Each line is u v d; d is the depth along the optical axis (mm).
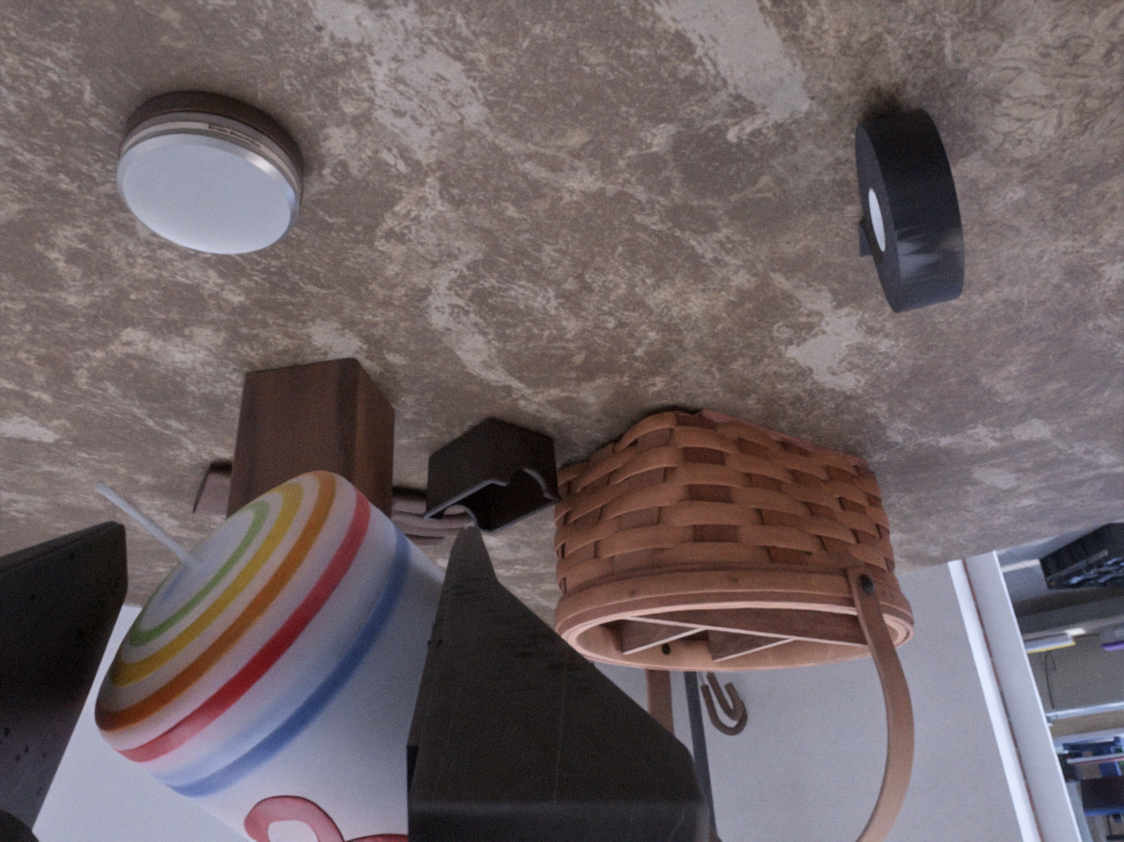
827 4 314
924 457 712
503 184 390
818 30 324
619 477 595
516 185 391
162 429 583
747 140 374
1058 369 585
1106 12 322
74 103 332
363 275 444
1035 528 912
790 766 2210
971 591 2207
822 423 640
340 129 354
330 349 506
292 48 317
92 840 846
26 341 477
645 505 563
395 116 350
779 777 2220
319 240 417
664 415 592
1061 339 548
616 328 505
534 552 873
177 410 560
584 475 639
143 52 313
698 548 549
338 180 381
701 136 370
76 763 860
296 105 341
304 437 493
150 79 324
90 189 375
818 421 636
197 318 469
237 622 104
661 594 532
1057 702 4976
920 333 531
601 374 553
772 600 538
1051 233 447
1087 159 397
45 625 111
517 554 876
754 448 615
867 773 2078
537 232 422
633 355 534
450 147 367
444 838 55
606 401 587
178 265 426
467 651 81
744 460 595
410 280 450
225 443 608
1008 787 1869
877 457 706
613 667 2420
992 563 2225
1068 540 3814
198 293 448
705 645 742
